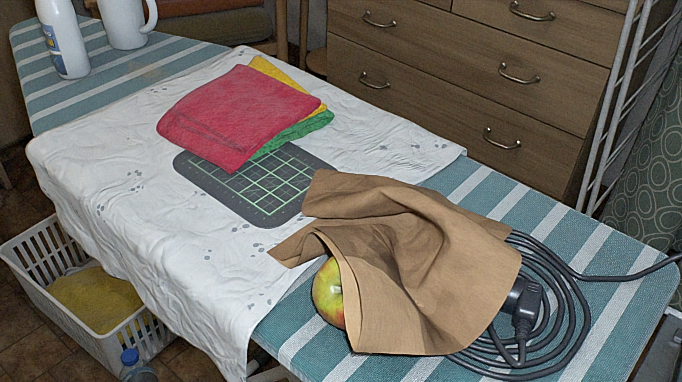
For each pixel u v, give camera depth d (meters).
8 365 1.488
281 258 0.578
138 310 1.361
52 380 1.459
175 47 0.919
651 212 1.445
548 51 1.406
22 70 0.854
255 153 0.699
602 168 1.372
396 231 0.620
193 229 0.613
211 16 2.042
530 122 1.538
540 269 0.579
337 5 1.792
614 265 0.594
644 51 1.529
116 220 0.622
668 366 0.526
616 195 1.609
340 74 1.937
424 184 0.682
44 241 1.815
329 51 1.918
